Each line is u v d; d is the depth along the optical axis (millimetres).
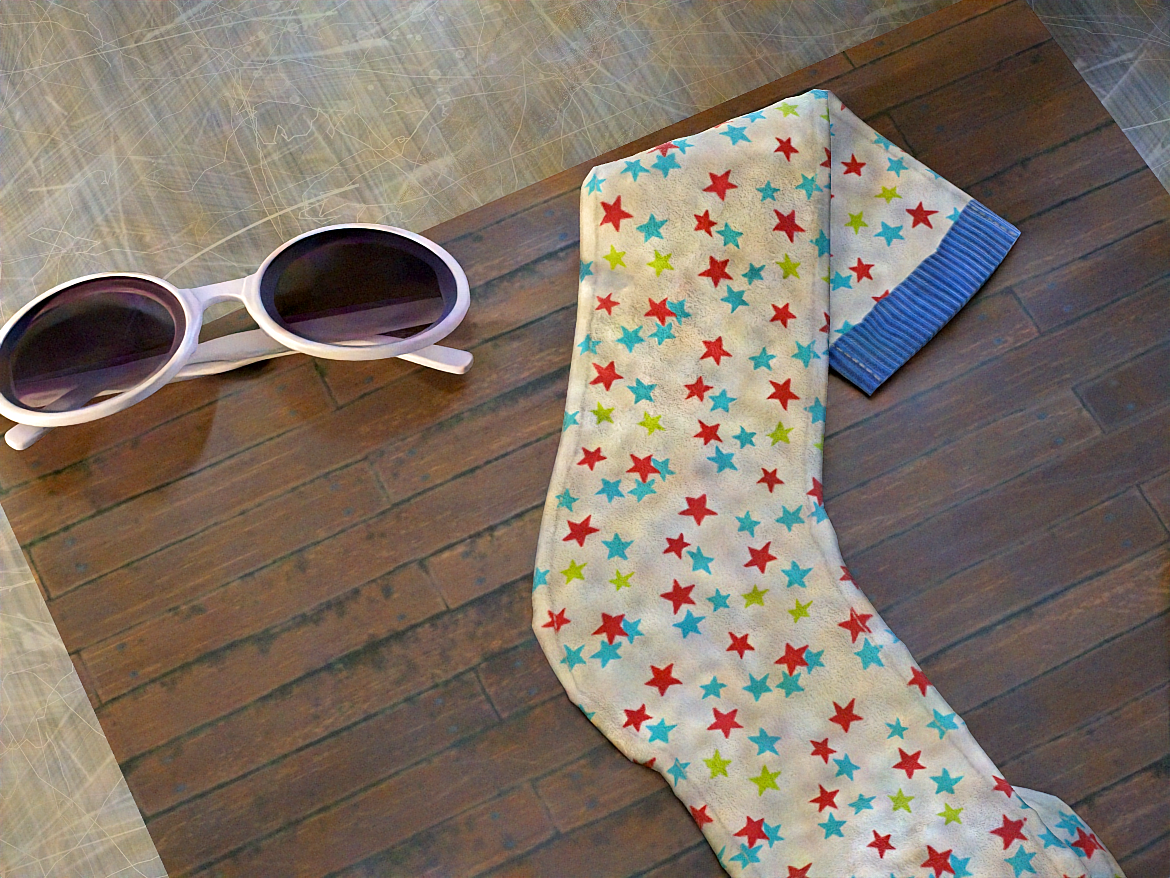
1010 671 700
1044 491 726
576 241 766
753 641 697
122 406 706
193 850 675
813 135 759
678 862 674
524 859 674
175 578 713
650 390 735
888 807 666
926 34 802
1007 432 735
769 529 713
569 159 781
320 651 702
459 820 679
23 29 805
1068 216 770
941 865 650
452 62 798
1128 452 732
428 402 740
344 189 776
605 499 717
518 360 746
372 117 789
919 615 708
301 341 716
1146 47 801
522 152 782
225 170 779
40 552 717
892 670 683
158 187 776
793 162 755
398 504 724
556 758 688
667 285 746
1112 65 798
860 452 732
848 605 695
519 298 756
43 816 681
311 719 693
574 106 790
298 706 695
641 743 683
